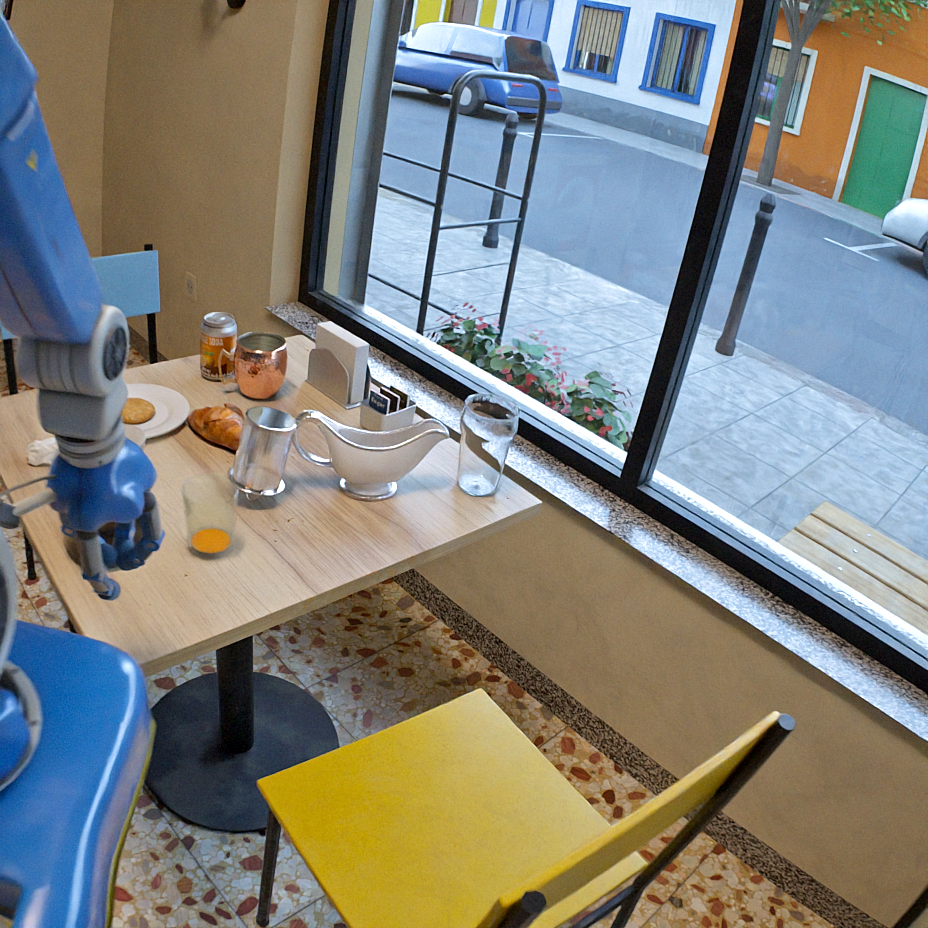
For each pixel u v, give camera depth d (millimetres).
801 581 1408
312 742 1623
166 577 947
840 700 1264
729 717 1453
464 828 1017
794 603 1403
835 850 1325
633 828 648
